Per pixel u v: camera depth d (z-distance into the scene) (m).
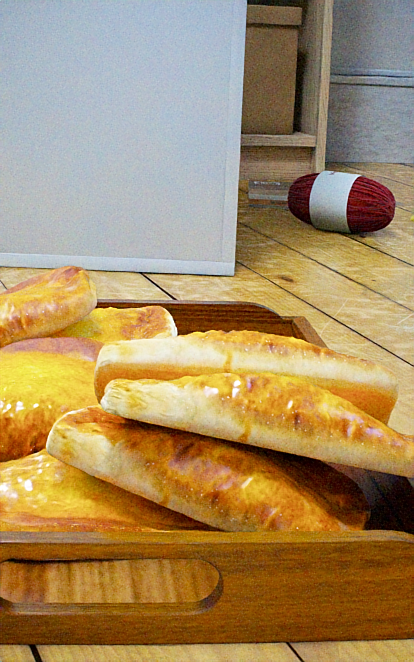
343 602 0.614
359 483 0.799
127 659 0.593
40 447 0.788
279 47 2.214
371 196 1.722
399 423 0.958
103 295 1.329
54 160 1.416
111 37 1.383
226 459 0.673
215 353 0.734
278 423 0.663
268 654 0.604
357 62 2.568
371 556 0.609
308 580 0.609
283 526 0.662
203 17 1.378
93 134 1.409
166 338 0.744
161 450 0.675
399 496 0.739
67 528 0.664
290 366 0.736
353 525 0.682
